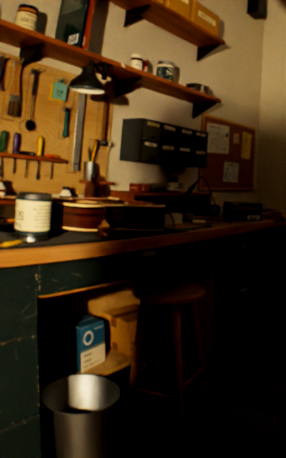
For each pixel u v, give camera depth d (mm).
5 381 862
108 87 2000
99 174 1922
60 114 1723
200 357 1676
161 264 1497
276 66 3576
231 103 3143
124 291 1967
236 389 1925
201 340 1701
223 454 1353
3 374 861
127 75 1980
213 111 2913
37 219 1045
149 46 2314
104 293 1843
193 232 1634
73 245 1093
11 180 1476
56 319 1567
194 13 2384
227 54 3111
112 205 1387
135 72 1920
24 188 1530
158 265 1481
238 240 2033
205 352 1804
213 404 1750
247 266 2103
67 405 1252
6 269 919
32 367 942
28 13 1428
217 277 1845
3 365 865
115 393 1289
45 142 1643
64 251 1061
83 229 1245
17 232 1023
